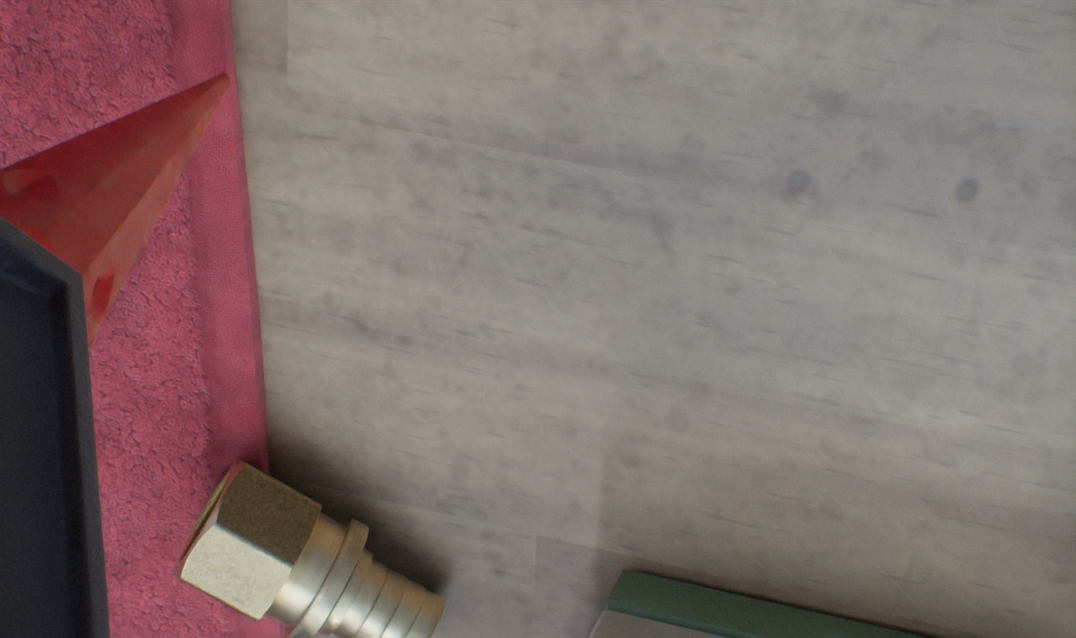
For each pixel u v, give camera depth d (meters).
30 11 0.489
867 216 0.457
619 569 0.509
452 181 0.481
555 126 0.469
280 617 0.508
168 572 0.541
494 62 0.467
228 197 0.494
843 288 0.465
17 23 0.491
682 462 0.493
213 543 0.498
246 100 0.487
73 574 0.152
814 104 0.451
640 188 0.469
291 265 0.501
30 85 0.496
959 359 0.465
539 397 0.497
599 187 0.472
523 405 0.499
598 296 0.482
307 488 0.524
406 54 0.472
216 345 0.511
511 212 0.480
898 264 0.460
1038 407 0.464
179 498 0.531
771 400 0.481
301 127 0.486
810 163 0.456
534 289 0.486
